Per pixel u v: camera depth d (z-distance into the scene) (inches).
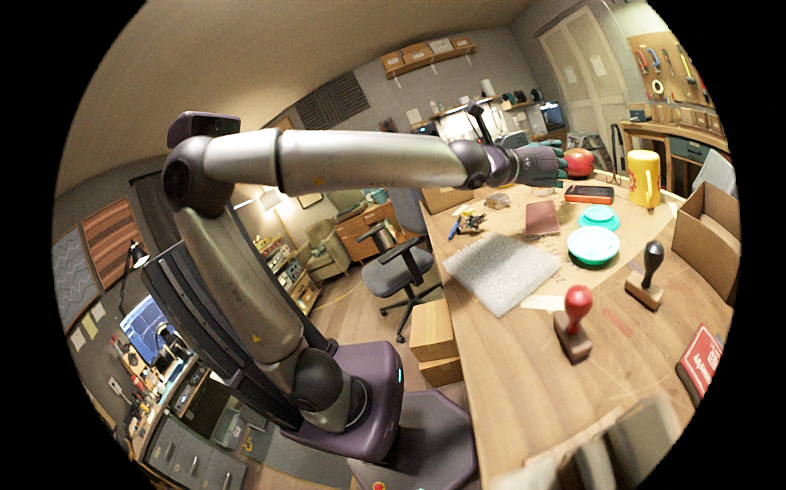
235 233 8.34
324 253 97.77
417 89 85.55
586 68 40.16
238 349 10.77
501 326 8.70
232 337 10.67
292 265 84.22
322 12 33.60
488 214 19.96
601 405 3.04
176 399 18.01
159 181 41.45
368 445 9.23
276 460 25.21
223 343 9.74
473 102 10.55
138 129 21.74
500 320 9.04
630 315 4.72
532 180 11.61
